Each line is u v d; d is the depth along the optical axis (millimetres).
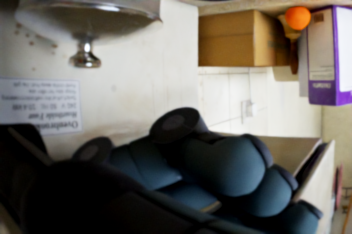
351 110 2399
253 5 658
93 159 64
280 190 68
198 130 71
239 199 69
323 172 409
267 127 1212
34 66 284
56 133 302
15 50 255
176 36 606
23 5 172
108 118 406
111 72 426
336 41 622
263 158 63
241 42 675
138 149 67
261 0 652
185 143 66
